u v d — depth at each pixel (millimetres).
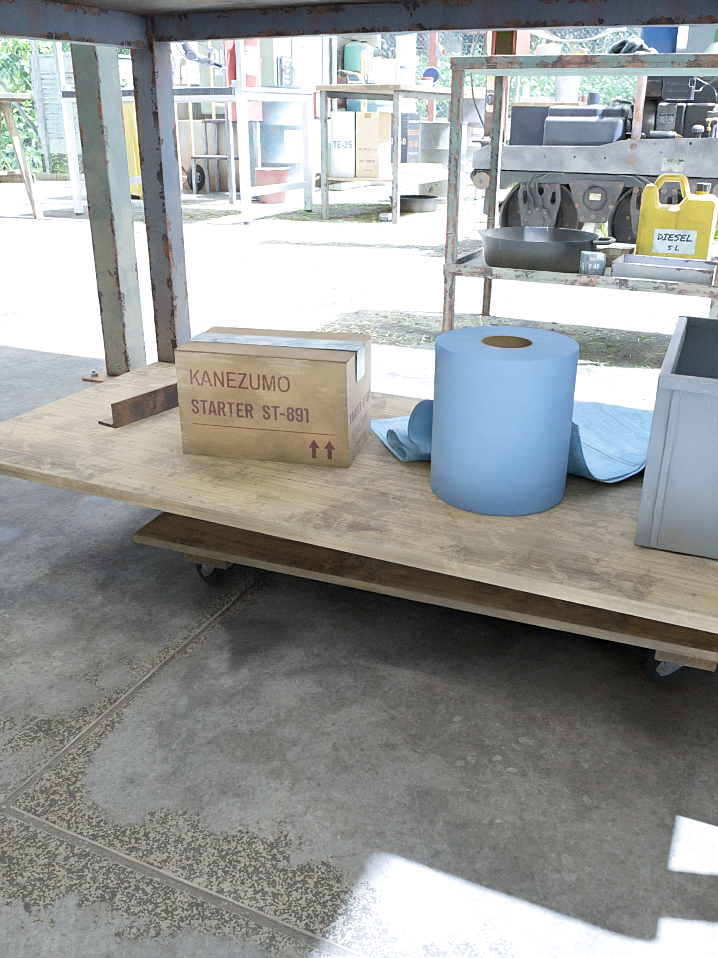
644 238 2587
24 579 1302
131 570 1330
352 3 1244
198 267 3980
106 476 1115
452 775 920
